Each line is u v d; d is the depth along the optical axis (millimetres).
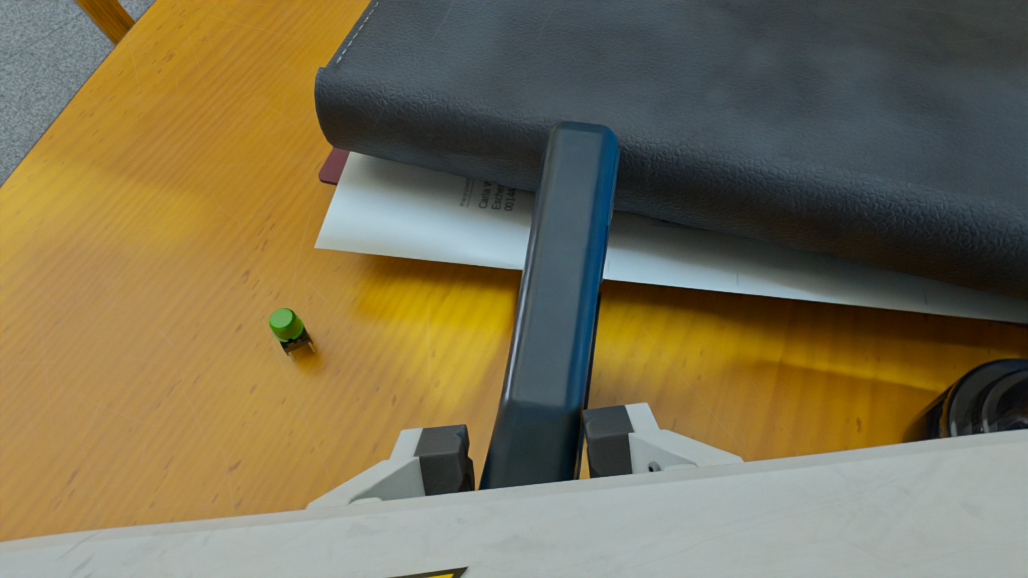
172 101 324
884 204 192
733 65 220
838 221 199
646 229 241
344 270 268
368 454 228
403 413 235
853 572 75
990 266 194
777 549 81
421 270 267
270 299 262
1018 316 218
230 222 283
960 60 218
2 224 287
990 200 187
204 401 240
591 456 137
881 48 222
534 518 93
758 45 225
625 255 236
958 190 191
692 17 234
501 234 242
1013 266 191
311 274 268
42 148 311
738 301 254
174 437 234
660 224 242
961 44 222
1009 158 195
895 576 73
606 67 222
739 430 228
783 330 247
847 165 197
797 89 213
